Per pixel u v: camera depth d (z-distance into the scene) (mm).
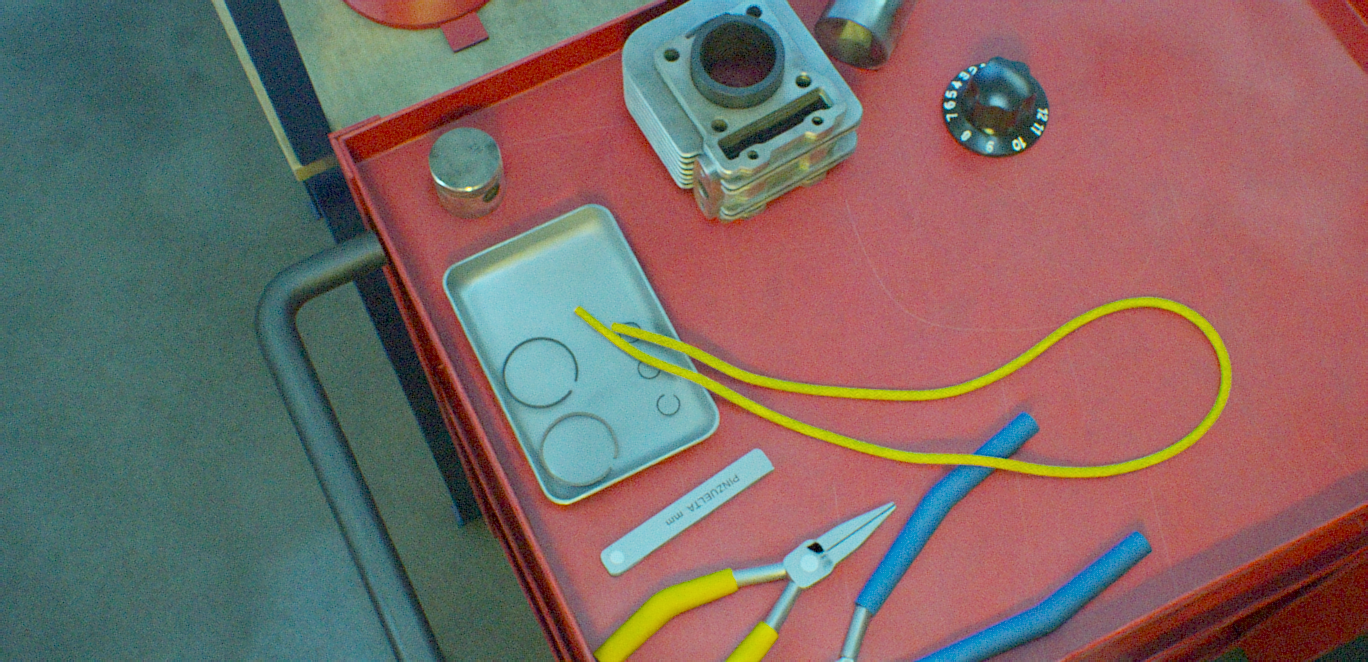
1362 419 890
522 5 1047
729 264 925
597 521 869
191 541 1739
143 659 1694
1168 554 863
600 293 916
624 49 919
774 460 882
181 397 1799
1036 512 871
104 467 1770
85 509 1753
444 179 905
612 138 955
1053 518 870
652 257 927
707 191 901
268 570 1727
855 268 924
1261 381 898
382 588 846
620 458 880
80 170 1902
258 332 903
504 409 876
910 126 957
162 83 1945
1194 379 899
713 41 904
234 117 1928
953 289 919
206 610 1712
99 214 1881
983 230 932
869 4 935
